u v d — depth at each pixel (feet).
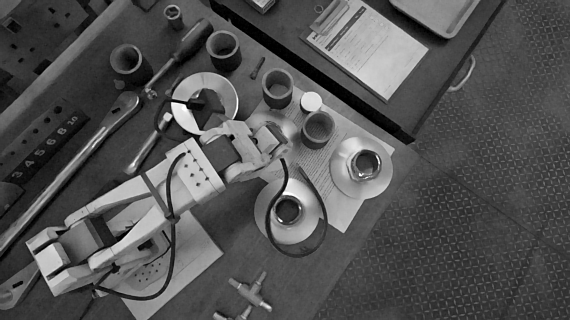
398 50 2.084
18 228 1.606
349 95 1.954
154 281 1.595
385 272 4.374
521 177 4.702
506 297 4.352
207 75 1.735
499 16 5.239
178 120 1.677
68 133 1.732
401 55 2.078
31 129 1.631
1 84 1.928
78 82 1.845
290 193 1.697
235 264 1.662
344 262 1.677
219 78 1.733
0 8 1.327
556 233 4.547
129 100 1.756
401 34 2.109
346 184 1.731
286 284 1.648
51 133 1.632
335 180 1.747
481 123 4.858
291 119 1.830
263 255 1.674
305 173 1.735
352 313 4.263
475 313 4.302
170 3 1.964
